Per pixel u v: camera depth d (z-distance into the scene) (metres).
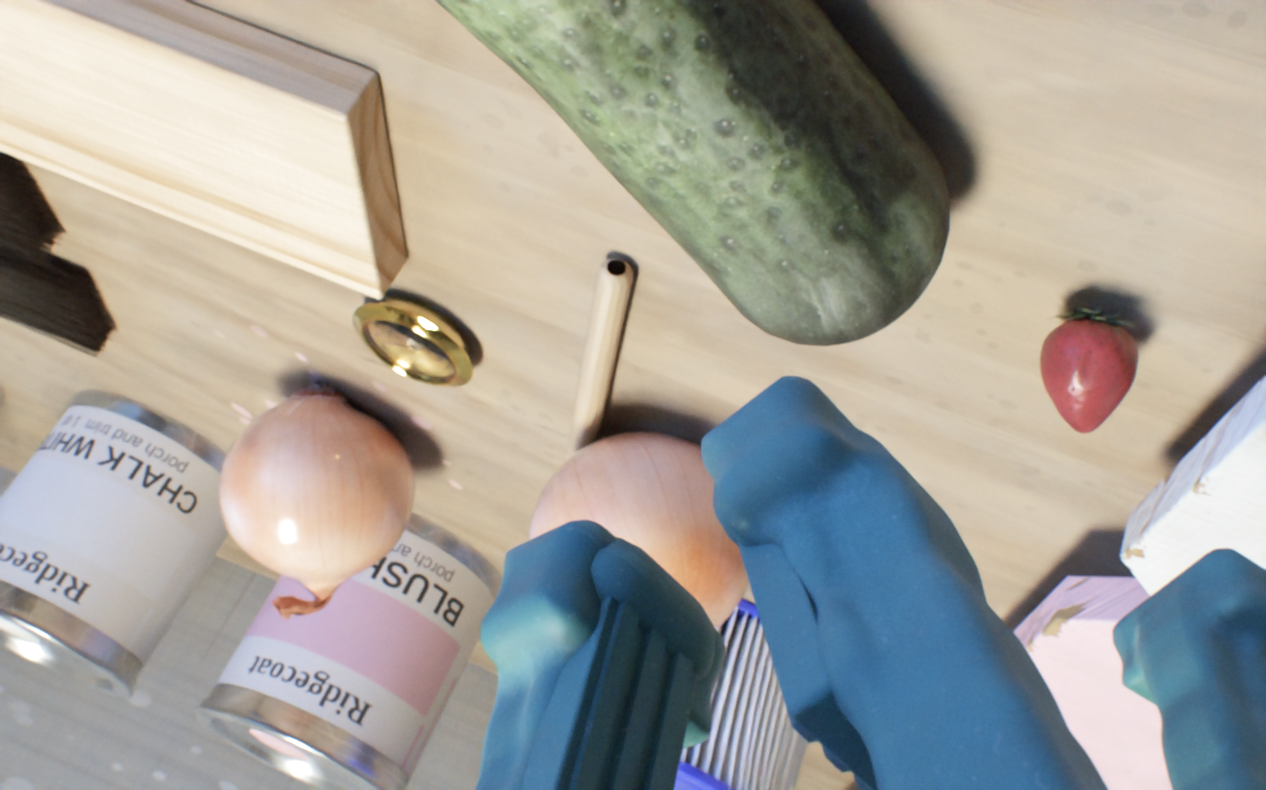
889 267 0.265
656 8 0.227
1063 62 0.254
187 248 0.481
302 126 0.346
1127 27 0.242
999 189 0.289
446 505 0.598
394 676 0.596
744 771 0.521
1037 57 0.255
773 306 0.271
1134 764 0.435
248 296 0.494
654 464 0.414
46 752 0.782
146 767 0.780
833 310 0.267
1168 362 0.315
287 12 0.339
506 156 0.353
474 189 0.372
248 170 0.377
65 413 0.665
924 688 0.102
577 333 0.417
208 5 0.351
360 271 0.401
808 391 0.134
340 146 0.347
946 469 0.396
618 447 0.423
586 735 0.130
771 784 0.529
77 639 0.601
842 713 0.109
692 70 0.234
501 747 0.139
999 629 0.106
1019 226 0.296
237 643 0.820
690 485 0.412
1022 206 0.290
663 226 0.271
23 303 0.552
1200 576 0.221
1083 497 0.378
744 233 0.256
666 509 0.406
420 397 0.509
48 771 0.777
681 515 0.406
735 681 0.534
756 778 0.526
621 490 0.409
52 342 0.625
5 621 0.622
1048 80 0.259
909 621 0.107
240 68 0.341
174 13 0.349
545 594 0.139
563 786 0.126
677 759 0.140
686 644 0.147
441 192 0.380
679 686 0.144
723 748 0.518
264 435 0.505
